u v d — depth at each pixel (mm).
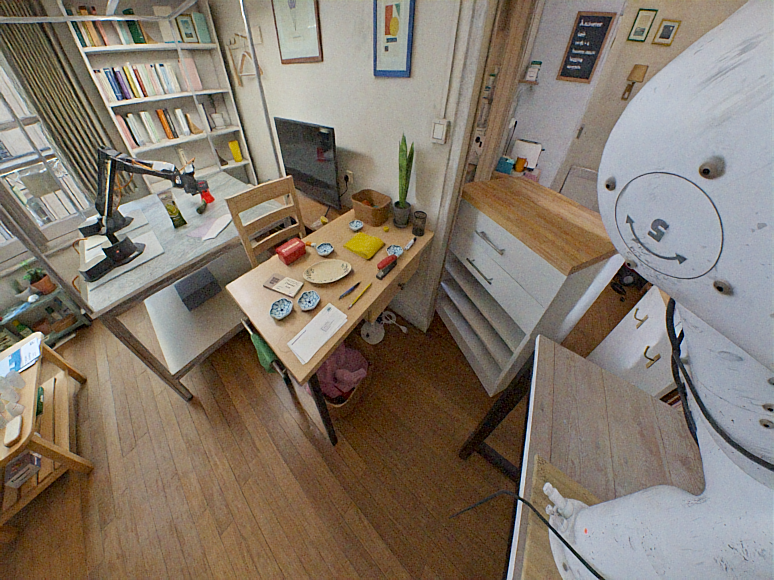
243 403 1315
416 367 1517
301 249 1043
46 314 1509
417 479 1089
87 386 1317
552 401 476
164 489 1006
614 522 237
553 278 817
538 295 892
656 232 71
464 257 1320
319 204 1681
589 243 852
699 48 52
